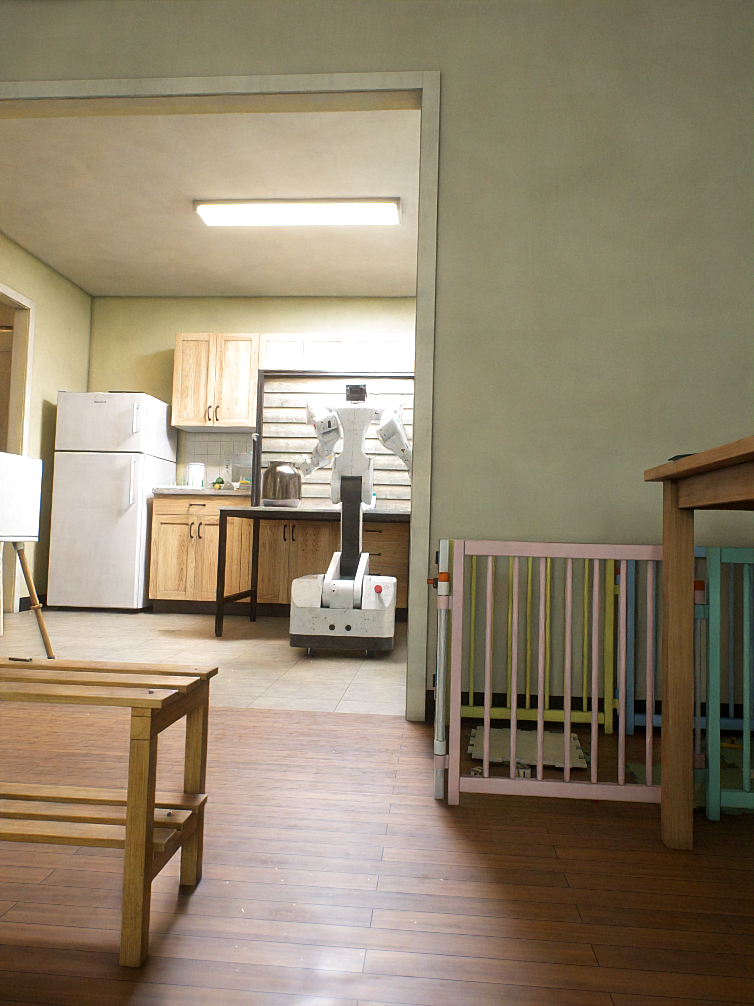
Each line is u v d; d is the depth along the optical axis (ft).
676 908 3.843
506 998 3.048
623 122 7.850
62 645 11.888
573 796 5.168
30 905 3.689
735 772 6.085
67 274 17.838
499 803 5.304
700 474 4.306
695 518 7.549
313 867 4.199
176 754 6.253
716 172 7.736
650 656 5.193
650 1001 3.055
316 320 18.953
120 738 6.685
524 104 7.951
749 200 7.691
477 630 7.668
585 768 6.183
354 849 4.456
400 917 3.674
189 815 3.659
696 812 5.231
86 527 16.725
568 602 5.264
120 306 19.421
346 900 3.830
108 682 3.601
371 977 3.167
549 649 7.438
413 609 7.691
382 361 17.666
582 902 3.879
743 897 3.984
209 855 4.317
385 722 7.530
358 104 8.329
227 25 8.291
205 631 14.042
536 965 3.291
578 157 7.868
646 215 7.772
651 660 5.192
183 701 3.669
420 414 7.804
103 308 19.458
